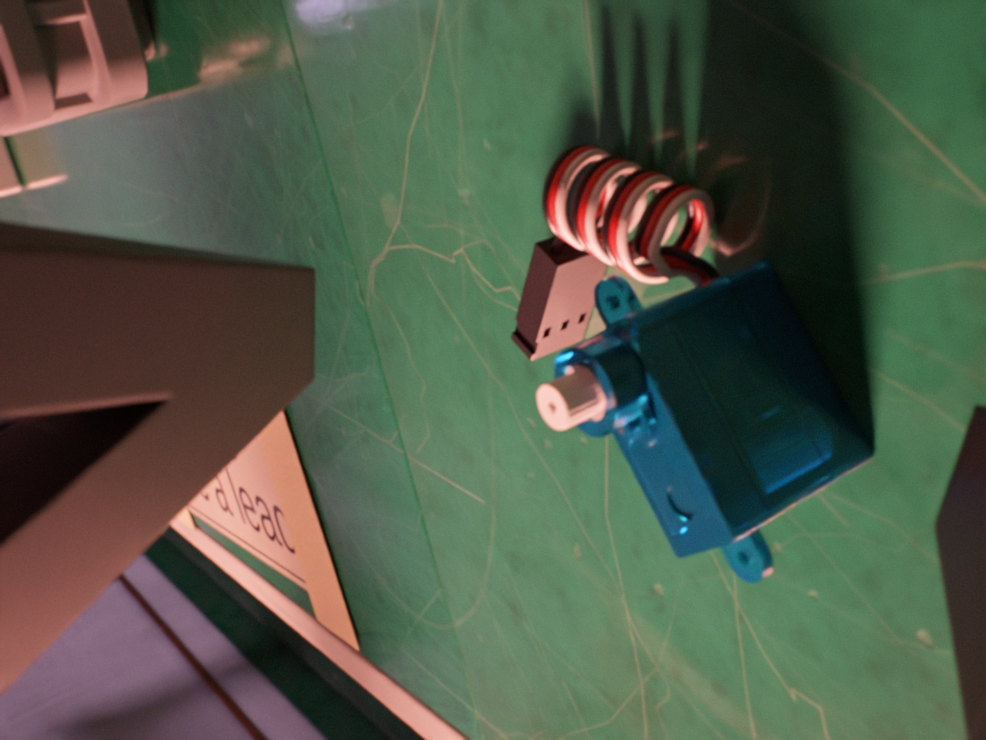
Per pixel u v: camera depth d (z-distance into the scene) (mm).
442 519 172
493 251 129
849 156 81
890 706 98
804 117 83
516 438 141
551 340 115
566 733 161
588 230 95
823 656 104
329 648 257
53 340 57
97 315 60
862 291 84
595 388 83
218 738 3349
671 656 128
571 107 106
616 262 95
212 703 3565
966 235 75
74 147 298
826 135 82
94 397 62
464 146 126
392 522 191
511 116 116
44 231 62
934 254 77
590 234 95
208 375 72
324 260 175
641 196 92
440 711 206
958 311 77
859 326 86
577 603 143
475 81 119
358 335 174
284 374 81
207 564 4512
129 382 64
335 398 193
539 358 129
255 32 165
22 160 373
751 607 111
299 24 151
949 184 74
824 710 107
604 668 143
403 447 175
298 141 166
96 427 66
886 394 86
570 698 155
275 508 253
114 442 65
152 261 63
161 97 216
